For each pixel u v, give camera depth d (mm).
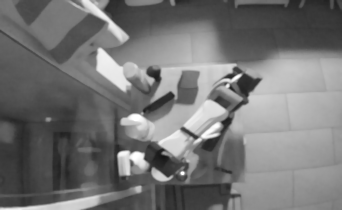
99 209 1683
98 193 1254
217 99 698
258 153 1702
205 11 2086
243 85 720
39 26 503
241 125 989
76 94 1106
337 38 1852
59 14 502
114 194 1027
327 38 1865
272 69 1859
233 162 952
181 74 1085
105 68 922
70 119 1703
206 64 1943
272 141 1711
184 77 1050
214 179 943
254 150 1712
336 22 1894
